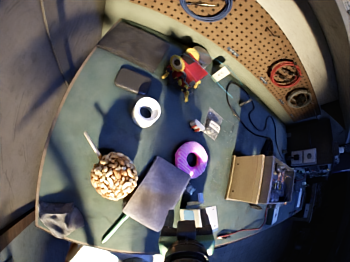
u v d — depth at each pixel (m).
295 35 0.256
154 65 0.390
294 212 0.797
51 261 0.288
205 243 0.140
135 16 0.384
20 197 0.188
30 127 0.235
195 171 0.359
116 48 0.345
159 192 0.308
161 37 0.442
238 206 0.460
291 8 0.176
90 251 0.304
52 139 0.248
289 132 0.798
